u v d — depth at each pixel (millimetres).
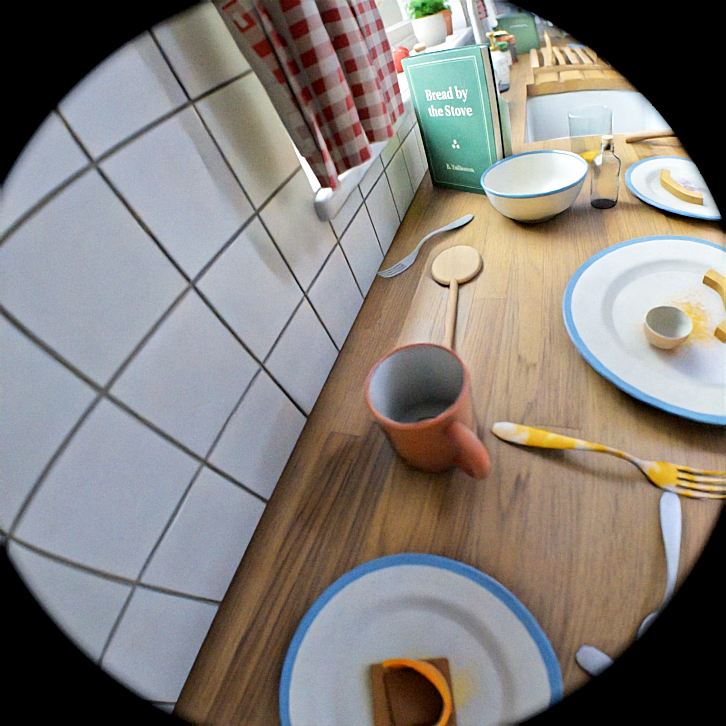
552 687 173
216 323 283
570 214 475
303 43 252
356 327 484
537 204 434
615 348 305
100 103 182
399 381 327
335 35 278
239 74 278
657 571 202
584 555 230
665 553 206
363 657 235
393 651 231
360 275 496
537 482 276
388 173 558
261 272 324
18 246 158
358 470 343
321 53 258
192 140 246
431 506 296
